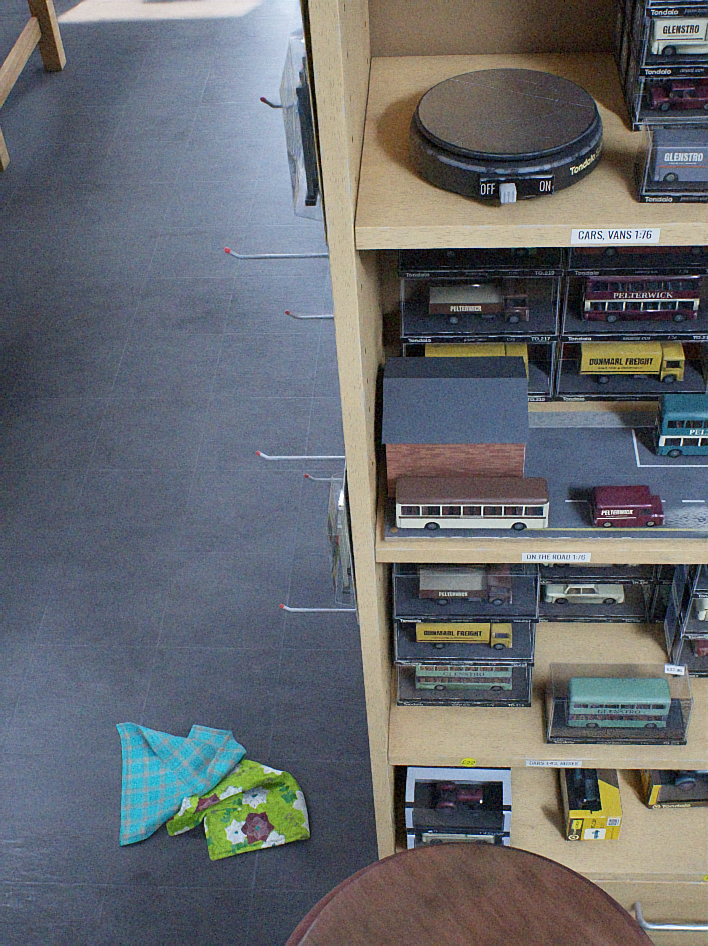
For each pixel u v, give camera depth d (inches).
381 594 47.88
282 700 79.88
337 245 33.81
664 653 55.80
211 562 89.03
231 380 104.01
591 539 42.58
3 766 77.33
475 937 35.79
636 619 56.99
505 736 53.08
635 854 59.77
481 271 43.92
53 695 81.16
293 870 71.11
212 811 73.21
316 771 75.86
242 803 73.56
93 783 76.09
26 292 115.22
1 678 82.41
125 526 92.16
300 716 78.89
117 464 97.19
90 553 90.34
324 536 90.29
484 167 33.44
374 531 43.25
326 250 117.46
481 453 42.68
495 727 53.44
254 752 77.11
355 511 41.49
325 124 31.17
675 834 60.42
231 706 79.75
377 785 54.19
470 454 42.74
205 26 156.26
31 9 143.85
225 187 126.98
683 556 42.42
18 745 78.42
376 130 37.43
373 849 71.80
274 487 94.32
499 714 53.92
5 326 111.48
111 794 75.45
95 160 132.67
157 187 127.77
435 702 54.25
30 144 136.17
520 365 44.39
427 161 34.51
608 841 60.36
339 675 81.08
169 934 68.66
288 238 119.35
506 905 36.45
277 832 72.55
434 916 36.33
